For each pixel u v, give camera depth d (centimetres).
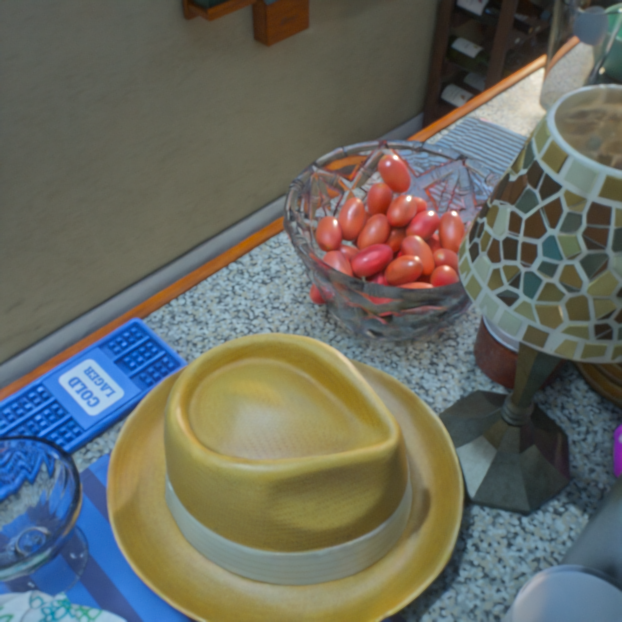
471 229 45.1
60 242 180.1
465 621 52.9
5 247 169.1
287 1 181.2
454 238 69.2
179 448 50.0
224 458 48.3
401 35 232.8
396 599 51.9
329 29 206.8
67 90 157.7
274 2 178.7
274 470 47.5
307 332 70.9
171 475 53.1
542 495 58.4
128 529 55.7
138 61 166.6
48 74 152.3
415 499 58.4
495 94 99.1
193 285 74.7
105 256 193.8
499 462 58.6
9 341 186.4
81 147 168.6
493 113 96.6
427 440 61.6
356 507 50.2
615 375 64.0
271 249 78.7
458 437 61.1
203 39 176.5
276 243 79.3
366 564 54.0
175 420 51.3
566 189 36.8
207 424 52.1
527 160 39.2
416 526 56.9
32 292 182.7
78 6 148.6
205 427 52.1
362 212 69.5
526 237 39.5
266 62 196.2
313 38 204.1
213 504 49.8
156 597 53.6
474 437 60.0
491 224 42.2
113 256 196.0
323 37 206.9
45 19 145.1
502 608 53.5
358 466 48.7
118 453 59.4
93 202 180.5
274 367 55.6
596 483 60.4
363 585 53.7
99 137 170.7
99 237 188.5
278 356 56.0
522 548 56.6
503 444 58.2
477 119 94.9
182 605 51.4
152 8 161.4
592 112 42.1
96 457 61.5
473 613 53.3
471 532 57.4
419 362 68.6
